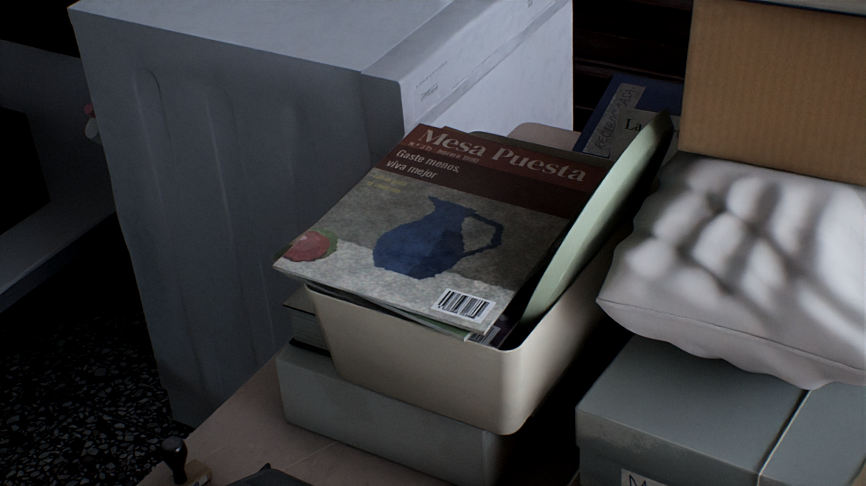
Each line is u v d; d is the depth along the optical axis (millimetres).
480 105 2101
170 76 2063
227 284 2267
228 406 1452
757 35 1038
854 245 1018
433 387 1173
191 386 2496
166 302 2395
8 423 2630
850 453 1050
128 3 2105
